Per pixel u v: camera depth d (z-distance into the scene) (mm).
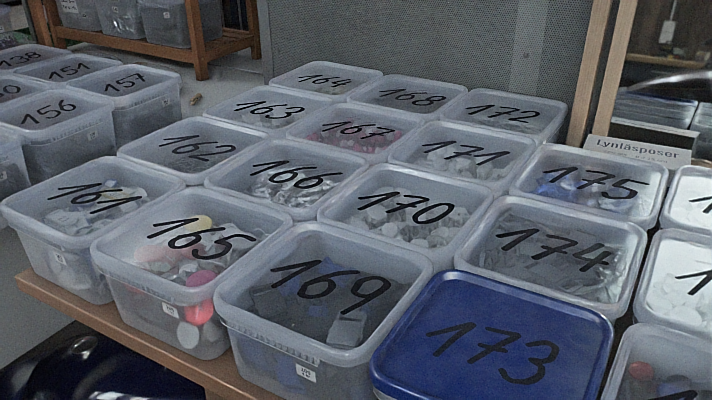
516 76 1222
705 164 1006
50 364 1418
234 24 5364
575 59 1148
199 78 1717
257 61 1884
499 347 583
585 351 577
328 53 1441
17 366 1697
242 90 1646
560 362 565
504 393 533
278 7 1460
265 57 1547
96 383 1362
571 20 1121
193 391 1407
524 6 1154
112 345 1444
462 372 556
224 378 701
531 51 1184
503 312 628
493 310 631
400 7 1291
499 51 1219
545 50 1170
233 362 723
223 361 725
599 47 1033
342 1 1360
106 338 1468
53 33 2001
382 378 540
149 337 764
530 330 603
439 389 538
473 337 596
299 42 1473
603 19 1015
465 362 567
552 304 632
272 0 1461
